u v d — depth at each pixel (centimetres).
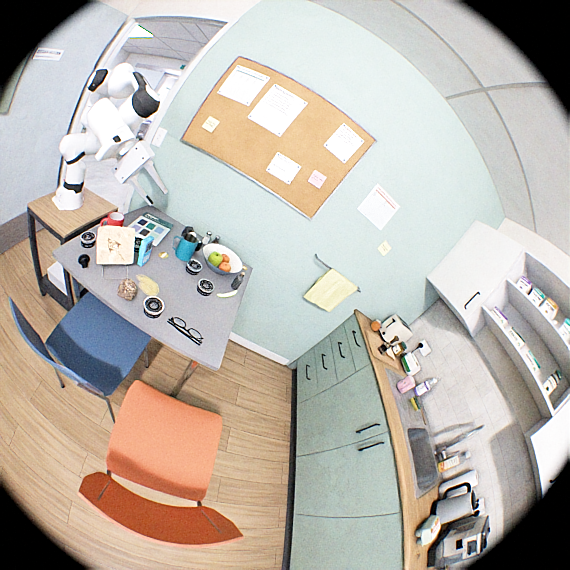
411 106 60.5
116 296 52.4
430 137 68.5
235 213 107.3
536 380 21.9
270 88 66.0
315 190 96.3
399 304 134.2
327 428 96.8
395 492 39.1
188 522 20.4
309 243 114.6
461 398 71.7
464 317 77.7
